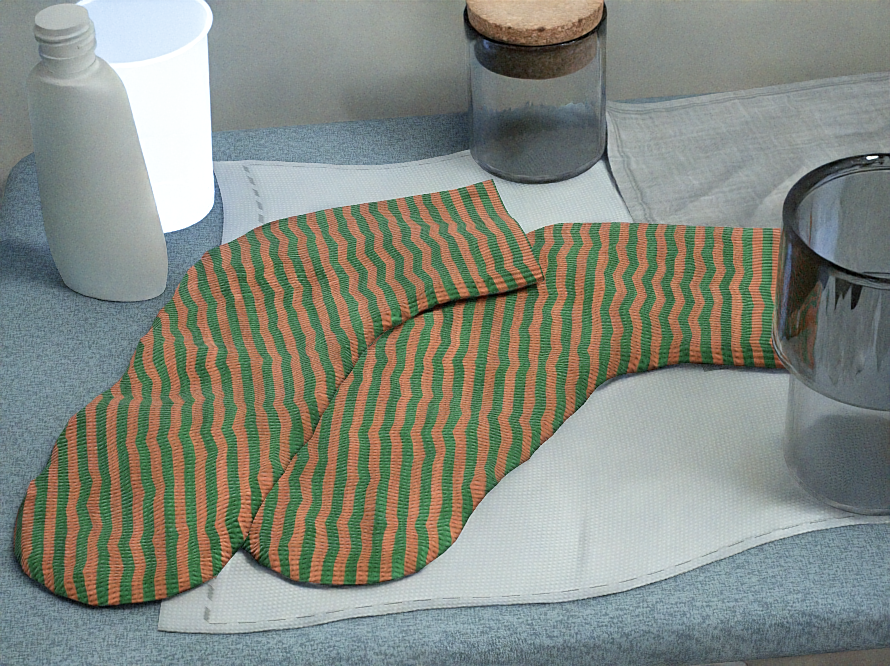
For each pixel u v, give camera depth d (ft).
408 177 2.886
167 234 2.798
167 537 2.240
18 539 2.266
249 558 2.245
